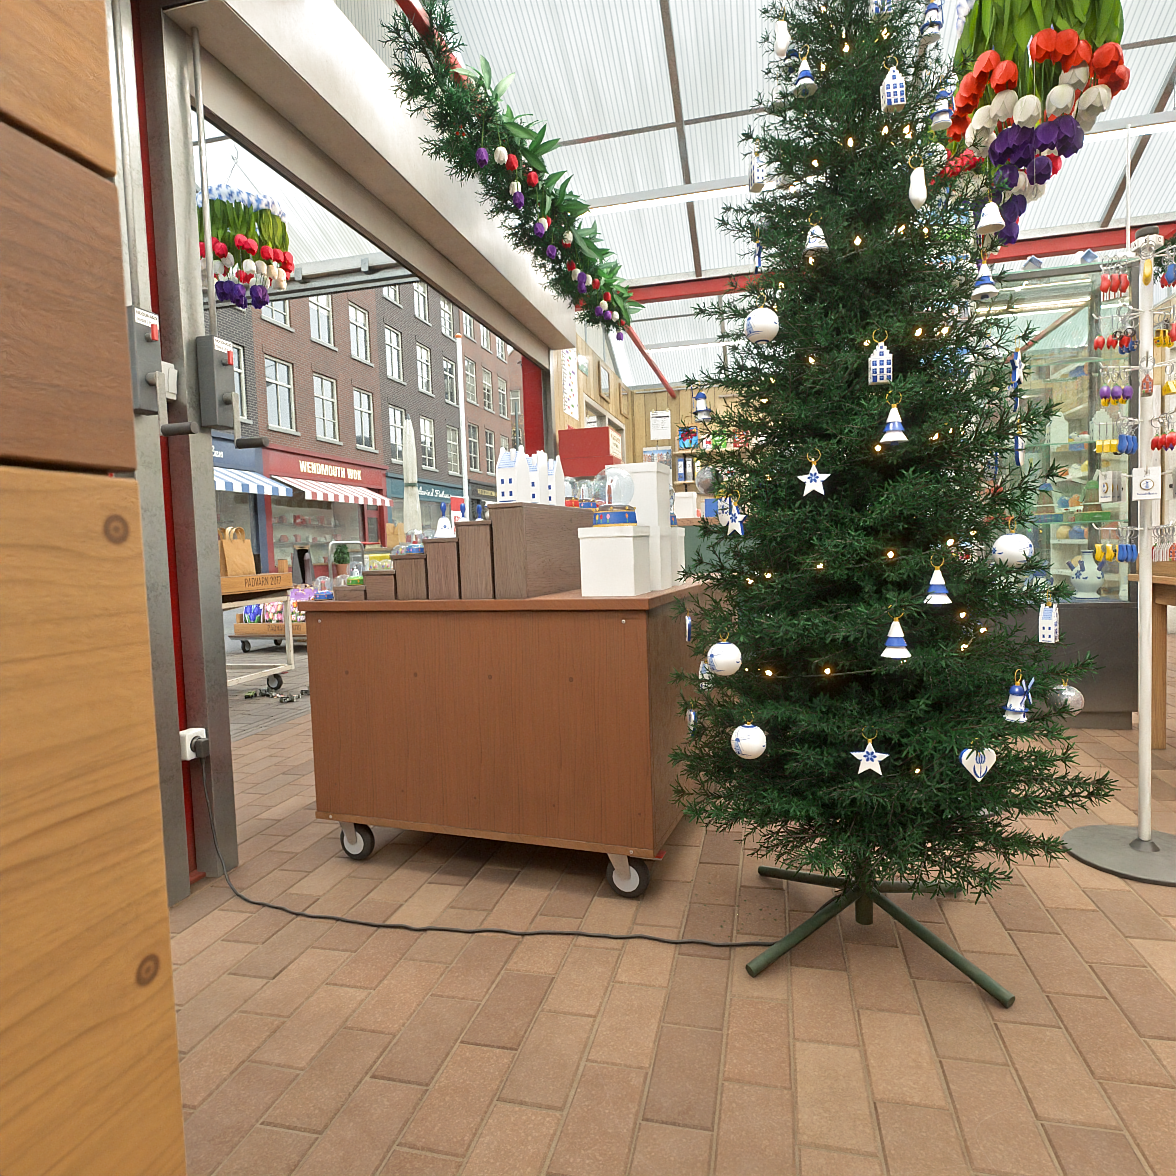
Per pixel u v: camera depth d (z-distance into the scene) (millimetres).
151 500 1676
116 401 327
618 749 1591
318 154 2355
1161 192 3879
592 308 4226
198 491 1815
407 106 2589
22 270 287
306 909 1672
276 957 1470
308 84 2031
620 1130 1003
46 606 294
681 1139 985
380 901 1698
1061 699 1366
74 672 305
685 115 3687
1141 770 1765
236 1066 1159
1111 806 2105
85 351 313
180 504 1808
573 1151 972
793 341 1361
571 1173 938
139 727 335
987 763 1098
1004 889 1641
